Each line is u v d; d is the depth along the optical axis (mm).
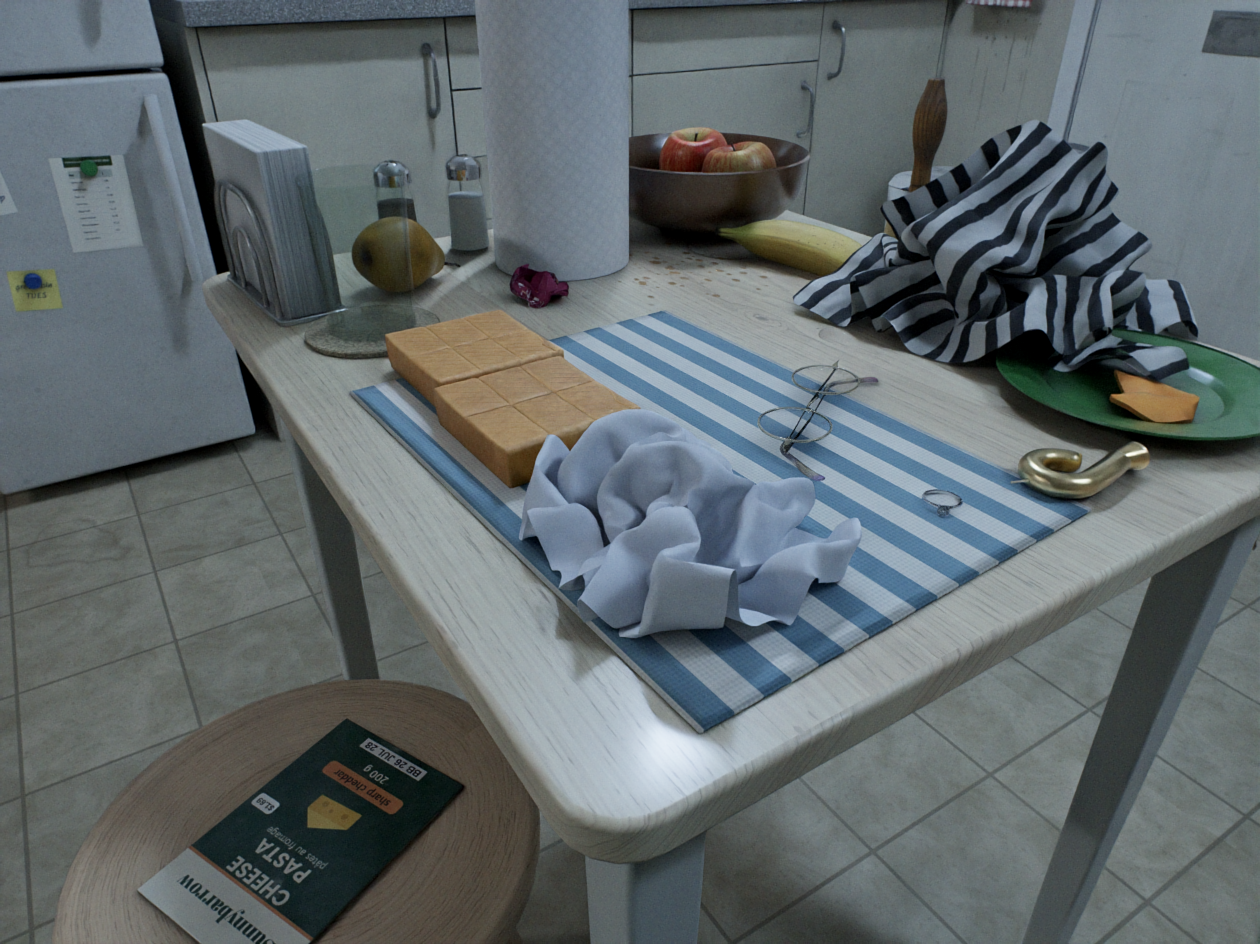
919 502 461
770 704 341
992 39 2524
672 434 429
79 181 1631
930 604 392
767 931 1040
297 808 636
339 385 591
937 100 710
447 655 376
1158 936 1033
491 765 671
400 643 1473
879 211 2807
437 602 395
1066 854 806
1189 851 1130
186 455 2022
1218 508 459
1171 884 1090
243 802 641
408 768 667
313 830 620
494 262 822
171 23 1726
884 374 604
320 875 590
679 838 307
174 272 1783
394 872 596
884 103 2621
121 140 1639
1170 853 1128
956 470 489
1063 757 1262
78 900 577
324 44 1761
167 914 566
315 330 663
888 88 2604
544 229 751
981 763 1253
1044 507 456
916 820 1171
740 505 396
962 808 1187
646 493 409
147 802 643
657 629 360
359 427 539
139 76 1614
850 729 340
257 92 1735
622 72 722
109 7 1545
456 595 399
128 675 1409
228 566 1658
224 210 749
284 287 672
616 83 717
